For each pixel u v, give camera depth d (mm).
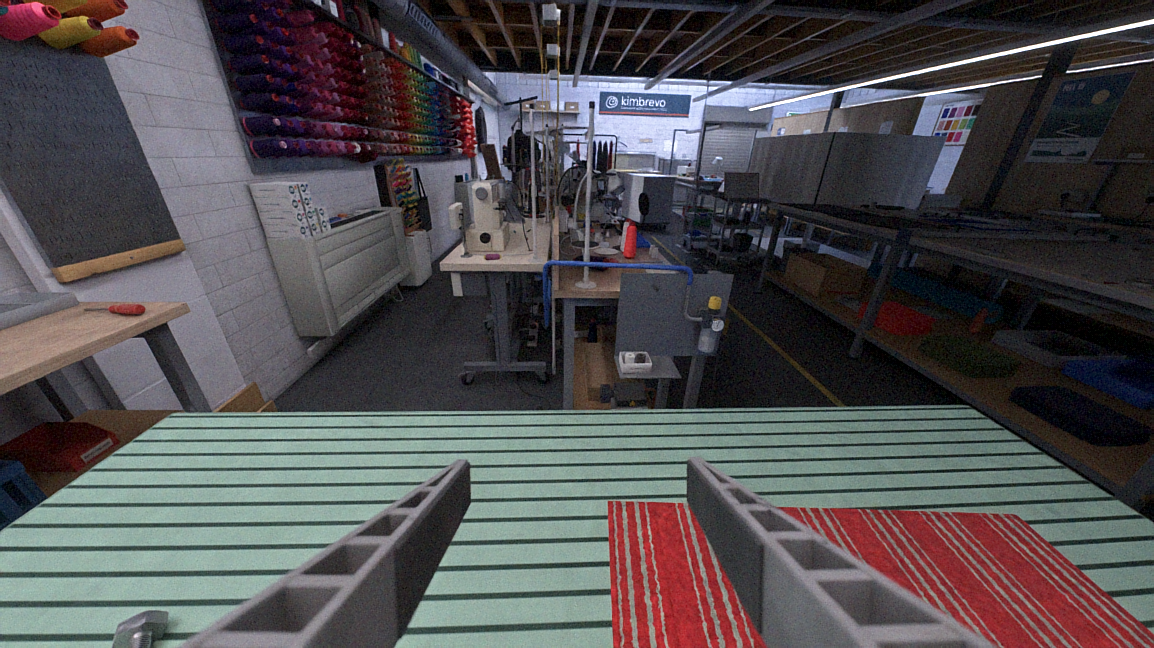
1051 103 3410
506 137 9177
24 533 499
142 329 900
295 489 583
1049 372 1957
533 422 745
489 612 434
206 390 1529
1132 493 1248
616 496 588
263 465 625
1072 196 3248
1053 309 3416
